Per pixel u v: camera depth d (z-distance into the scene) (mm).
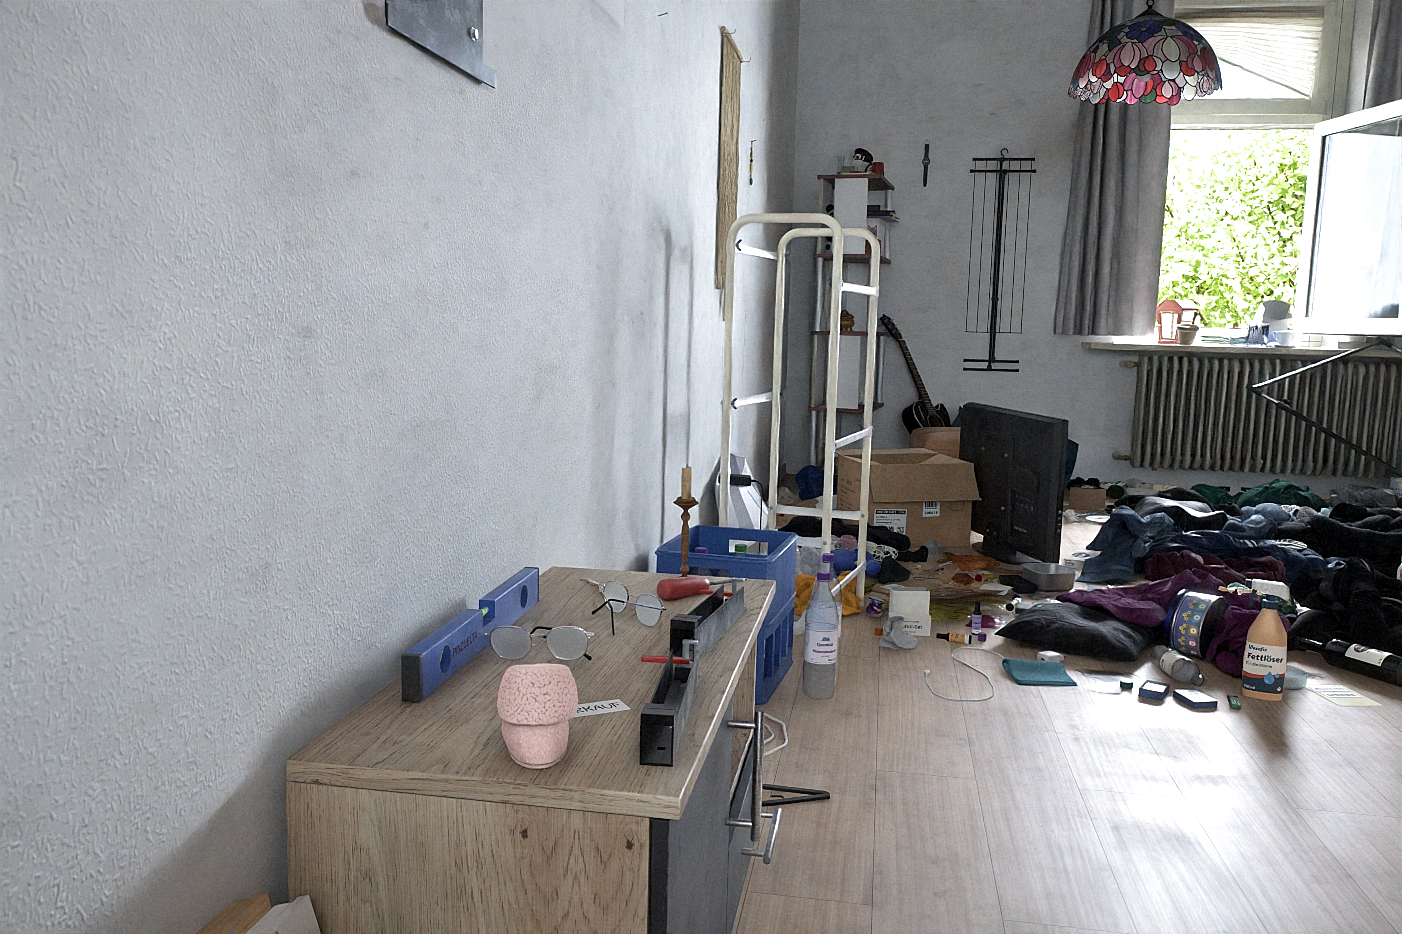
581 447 2125
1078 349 6126
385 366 1278
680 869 1077
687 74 2999
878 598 3423
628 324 2460
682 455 3201
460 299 1491
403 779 1041
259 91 1000
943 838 1942
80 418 797
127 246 837
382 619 1302
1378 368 5746
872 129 6159
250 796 1041
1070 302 5966
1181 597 3042
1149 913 1710
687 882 1124
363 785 1049
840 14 6109
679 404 3116
